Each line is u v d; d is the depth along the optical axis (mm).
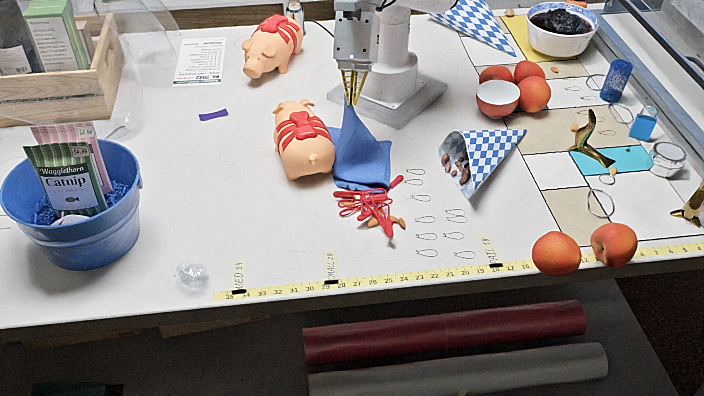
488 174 1179
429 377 1598
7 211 975
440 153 1260
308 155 1164
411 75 1350
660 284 2188
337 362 1738
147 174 1235
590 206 1164
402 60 1338
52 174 994
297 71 1501
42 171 990
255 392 1674
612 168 1227
